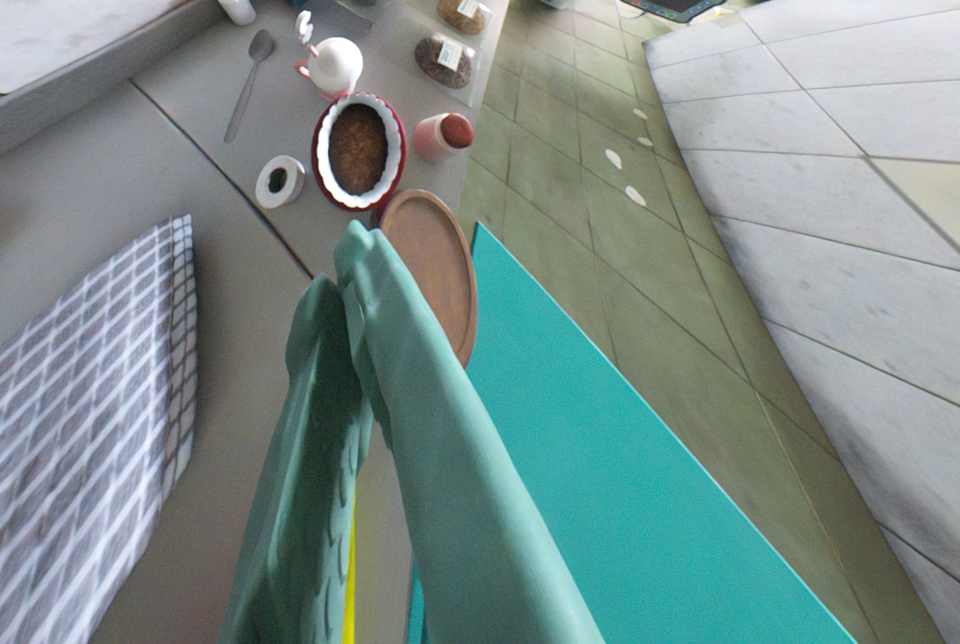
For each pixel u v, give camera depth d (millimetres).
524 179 1070
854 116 1011
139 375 201
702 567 296
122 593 208
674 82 1417
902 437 823
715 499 313
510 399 310
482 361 318
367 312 78
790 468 833
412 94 407
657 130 1309
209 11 432
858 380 864
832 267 924
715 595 292
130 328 210
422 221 227
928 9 1055
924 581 793
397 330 68
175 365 222
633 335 879
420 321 64
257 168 319
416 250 216
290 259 274
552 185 1073
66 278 265
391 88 410
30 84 304
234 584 73
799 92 1107
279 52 429
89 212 289
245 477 222
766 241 1008
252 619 66
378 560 215
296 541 70
